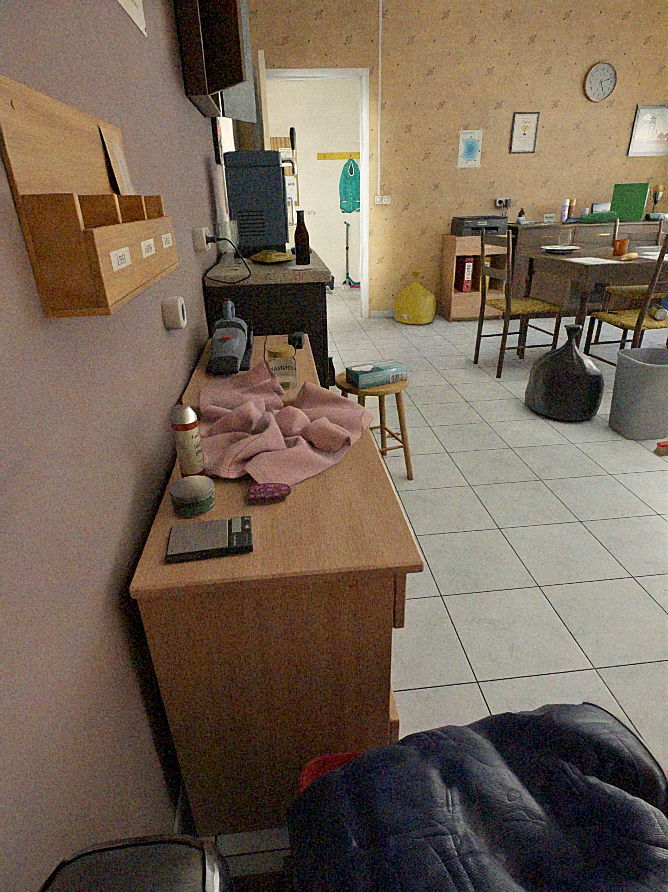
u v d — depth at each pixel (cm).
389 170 469.0
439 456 245.7
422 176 474.0
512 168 479.0
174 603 74.8
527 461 238.8
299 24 415.5
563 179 487.9
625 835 45.9
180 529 79.5
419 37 427.7
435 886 41.7
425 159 468.1
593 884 43.9
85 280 57.8
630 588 161.2
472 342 430.6
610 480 221.2
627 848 45.2
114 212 68.9
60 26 69.4
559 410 273.4
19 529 50.5
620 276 302.7
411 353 405.7
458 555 178.2
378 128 452.5
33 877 48.4
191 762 90.8
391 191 476.8
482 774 51.0
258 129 443.3
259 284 181.9
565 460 238.6
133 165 101.5
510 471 230.7
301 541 79.0
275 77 429.9
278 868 96.2
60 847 53.9
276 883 71.3
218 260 220.4
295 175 647.0
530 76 448.2
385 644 83.0
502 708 124.9
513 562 174.1
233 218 223.5
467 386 333.3
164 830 90.9
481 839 46.5
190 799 95.4
